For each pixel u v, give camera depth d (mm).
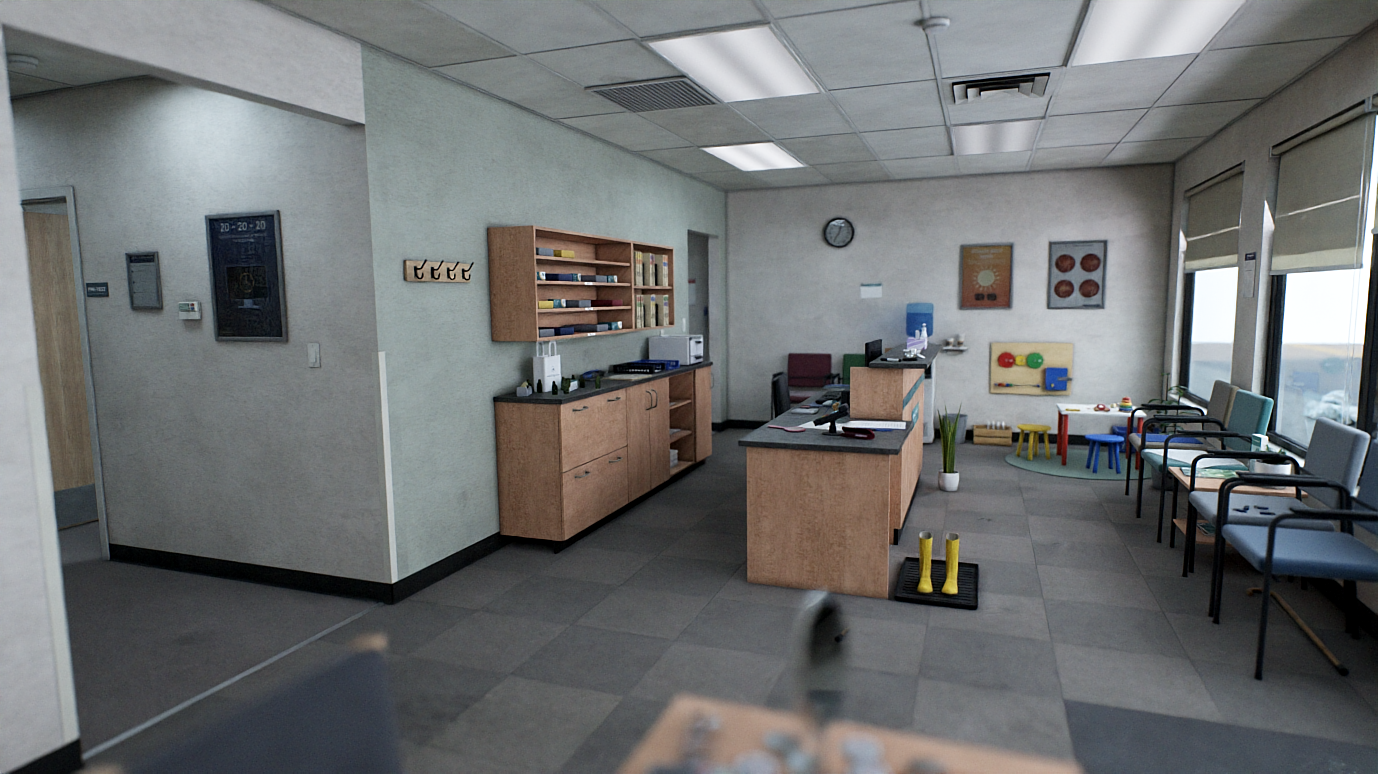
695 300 8674
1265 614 2888
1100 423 7388
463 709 2781
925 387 7547
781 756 1194
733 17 3224
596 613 3615
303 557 3934
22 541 2290
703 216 7770
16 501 2273
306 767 1088
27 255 4842
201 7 2764
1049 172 7305
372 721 1194
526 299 4350
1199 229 6253
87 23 2417
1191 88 4445
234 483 4048
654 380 5596
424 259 3905
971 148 6122
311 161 3638
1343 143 3786
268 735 1044
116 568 4319
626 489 5199
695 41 3484
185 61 2715
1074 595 3757
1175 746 2498
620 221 5999
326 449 3801
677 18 3227
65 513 5084
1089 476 6165
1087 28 3379
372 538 3761
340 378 3721
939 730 2608
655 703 2805
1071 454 7015
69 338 5078
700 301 8657
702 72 3965
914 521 5020
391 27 3290
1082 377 7399
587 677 3004
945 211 7662
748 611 3616
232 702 2850
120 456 4337
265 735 1040
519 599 3797
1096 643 3240
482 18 3198
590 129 5316
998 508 5299
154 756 927
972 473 6345
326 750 1117
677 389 6450
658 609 3653
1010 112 4975
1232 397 4875
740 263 8449
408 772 2413
